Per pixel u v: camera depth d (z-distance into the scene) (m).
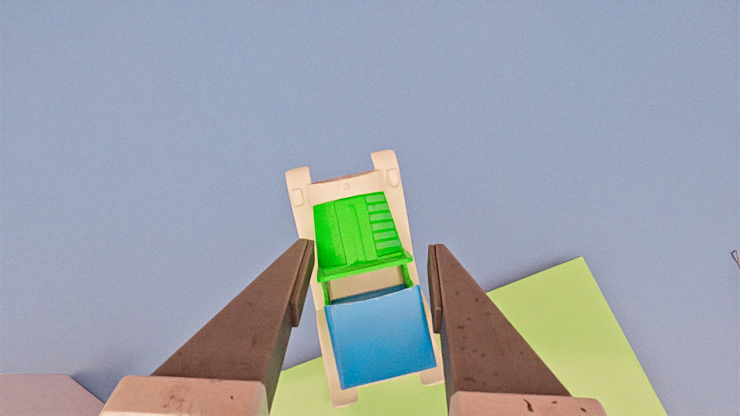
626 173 0.258
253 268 0.254
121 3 0.320
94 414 0.216
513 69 0.284
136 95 0.295
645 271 0.240
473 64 0.287
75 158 0.283
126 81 0.299
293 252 0.151
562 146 0.265
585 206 0.253
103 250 0.262
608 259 0.243
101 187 0.275
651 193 0.253
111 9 0.319
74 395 0.222
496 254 0.248
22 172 0.282
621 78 0.277
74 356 0.244
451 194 0.260
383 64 0.291
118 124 0.289
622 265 0.242
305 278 0.144
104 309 0.251
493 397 0.100
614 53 0.283
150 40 0.308
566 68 0.282
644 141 0.263
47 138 0.289
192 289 0.252
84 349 0.245
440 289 0.137
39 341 0.248
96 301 0.253
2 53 0.313
